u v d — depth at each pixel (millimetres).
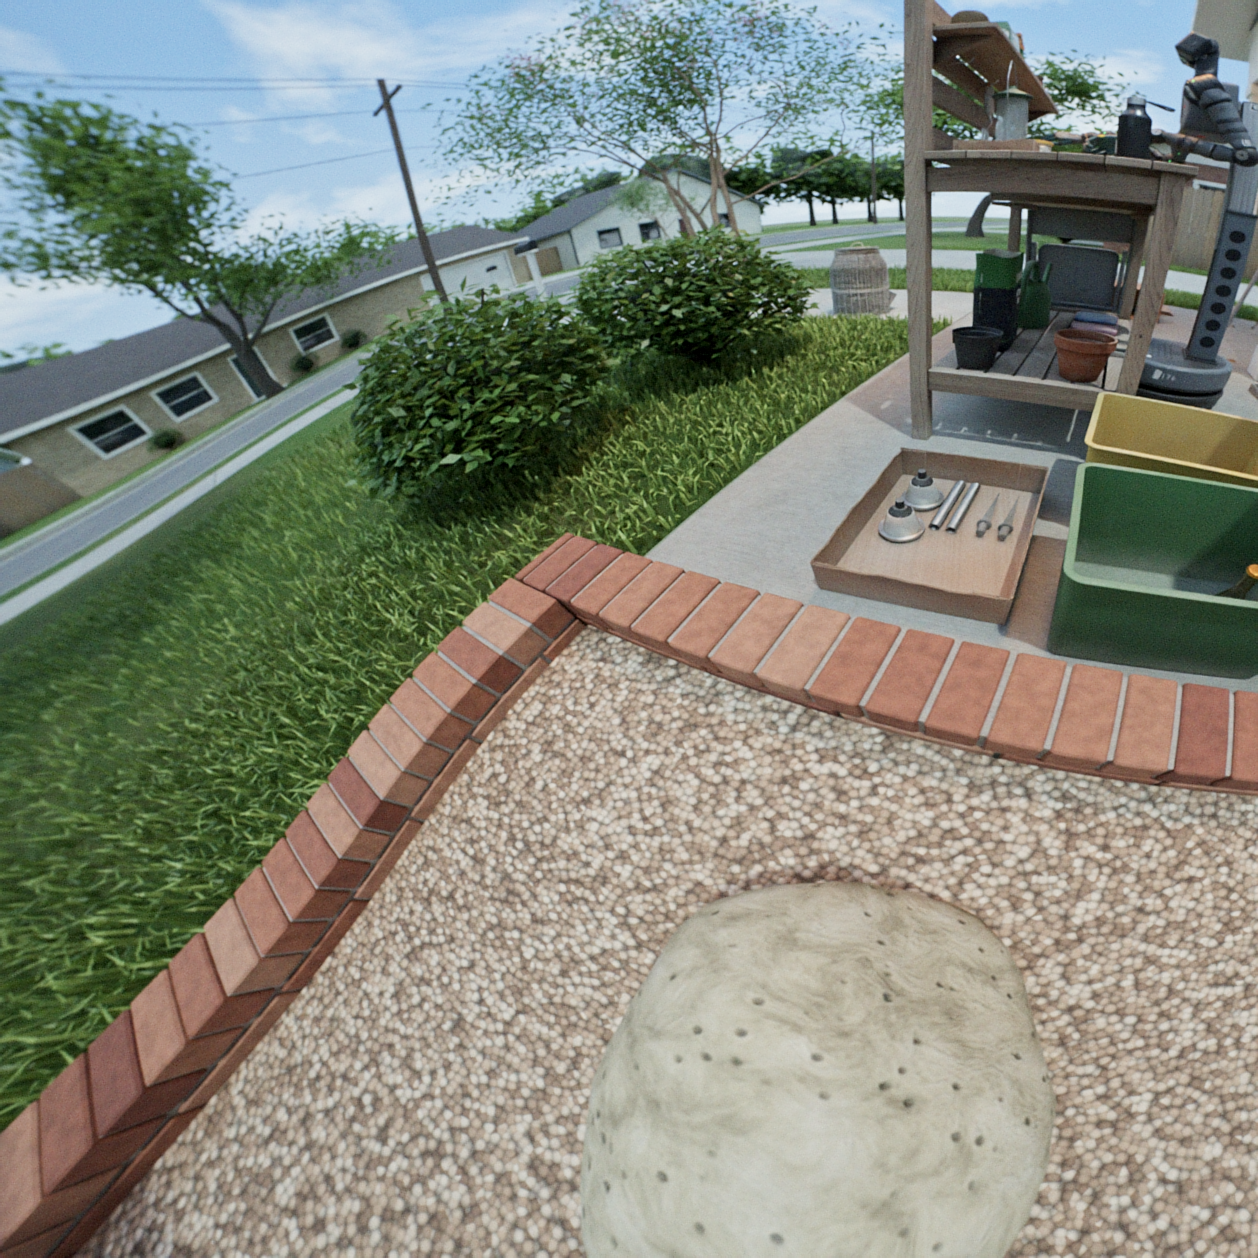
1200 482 725
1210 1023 189
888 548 965
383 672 592
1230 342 2455
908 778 502
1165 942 300
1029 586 885
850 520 936
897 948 257
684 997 156
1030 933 331
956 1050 147
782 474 1196
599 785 454
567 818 406
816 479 1176
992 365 1227
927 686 516
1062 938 322
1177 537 820
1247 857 378
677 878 367
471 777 418
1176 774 420
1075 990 259
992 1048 154
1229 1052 150
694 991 163
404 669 622
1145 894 359
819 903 290
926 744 540
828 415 1476
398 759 337
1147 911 340
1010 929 336
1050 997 254
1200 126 806
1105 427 1078
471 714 456
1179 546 834
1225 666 663
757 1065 104
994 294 1197
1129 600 568
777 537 996
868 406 1528
